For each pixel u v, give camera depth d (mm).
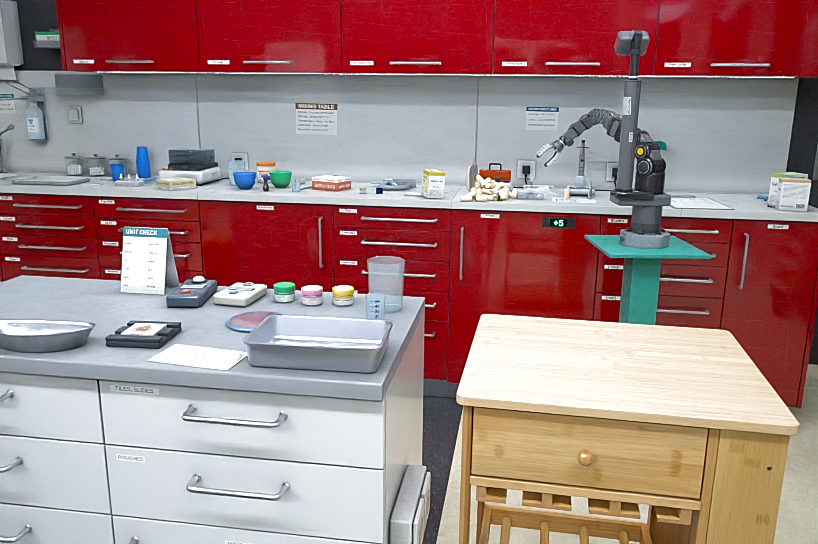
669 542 1345
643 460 1080
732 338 1381
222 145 3553
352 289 1522
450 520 2267
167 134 3585
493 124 3323
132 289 1599
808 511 2341
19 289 1617
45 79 3617
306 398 1160
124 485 1257
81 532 1296
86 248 3215
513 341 1349
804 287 2768
